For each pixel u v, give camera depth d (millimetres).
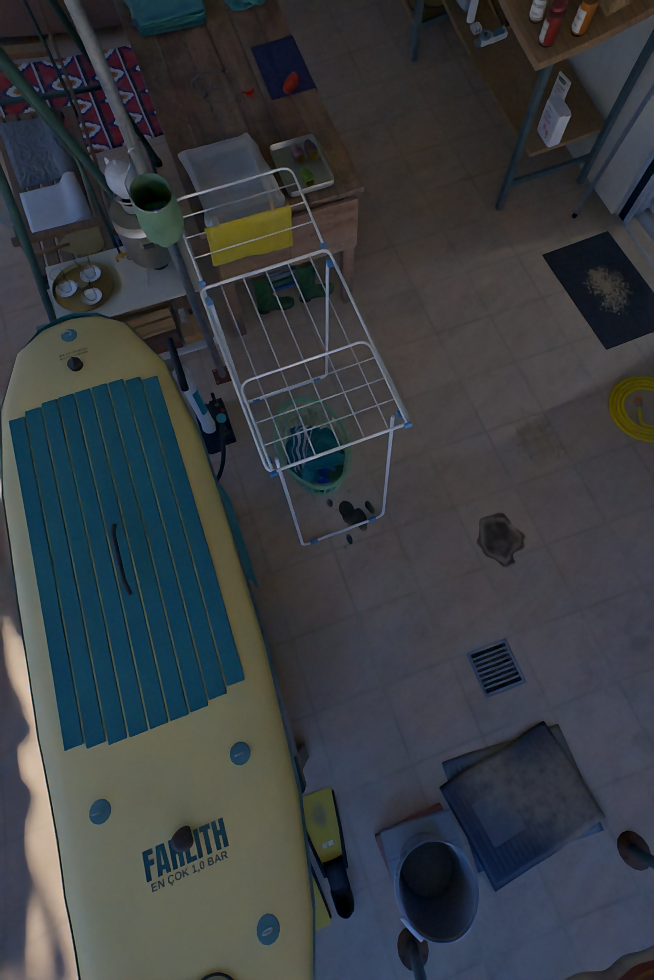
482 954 2079
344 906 2122
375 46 3803
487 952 2081
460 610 2496
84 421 1874
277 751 1524
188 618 1643
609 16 2594
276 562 2585
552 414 2834
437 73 3709
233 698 1565
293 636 2466
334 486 2464
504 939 2093
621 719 2336
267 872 1423
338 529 2636
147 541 1728
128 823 1467
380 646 2446
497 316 3048
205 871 1426
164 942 1384
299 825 1473
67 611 1655
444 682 2392
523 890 2139
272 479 2733
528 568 2559
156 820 1467
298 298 3113
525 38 2587
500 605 2502
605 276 3116
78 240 2677
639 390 2873
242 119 2535
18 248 3256
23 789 2281
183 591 1666
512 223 3272
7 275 3189
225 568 1699
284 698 2378
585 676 2395
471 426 2818
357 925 2107
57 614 1653
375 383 2916
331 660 2428
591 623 2471
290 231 2168
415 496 2690
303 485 2655
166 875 1426
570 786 2242
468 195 3352
